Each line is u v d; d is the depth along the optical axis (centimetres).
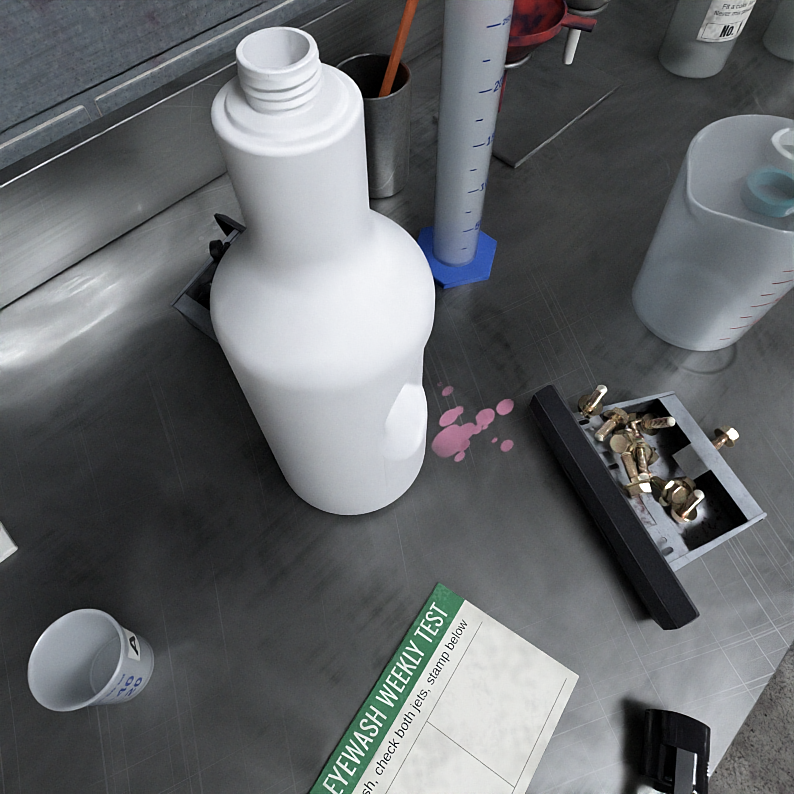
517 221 57.3
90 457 45.3
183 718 36.3
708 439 42.4
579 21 52.2
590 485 40.3
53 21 44.2
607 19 75.2
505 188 59.7
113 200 54.2
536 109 65.3
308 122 19.0
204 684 37.2
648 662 37.4
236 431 46.2
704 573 40.2
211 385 48.4
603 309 51.7
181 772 34.9
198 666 37.7
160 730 36.0
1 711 36.6
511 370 48.7
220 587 40.2
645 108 65.9
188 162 57.5
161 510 43.1
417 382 39.3
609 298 52.4
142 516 42.9
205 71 53.8
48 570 41.0
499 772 34.4
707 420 46.1
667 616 36.2
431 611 39.0
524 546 41.3
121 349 50.4
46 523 42.7
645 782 34.2
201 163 58.6
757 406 46.6
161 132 53.5
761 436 45.3
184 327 51.5
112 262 55.5
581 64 69.4
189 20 51.5
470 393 47.6
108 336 51.1
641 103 66.4
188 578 40.6
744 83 68.0
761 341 49.8
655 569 36.9
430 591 39.9
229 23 54.8
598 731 35.6
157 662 37.9
